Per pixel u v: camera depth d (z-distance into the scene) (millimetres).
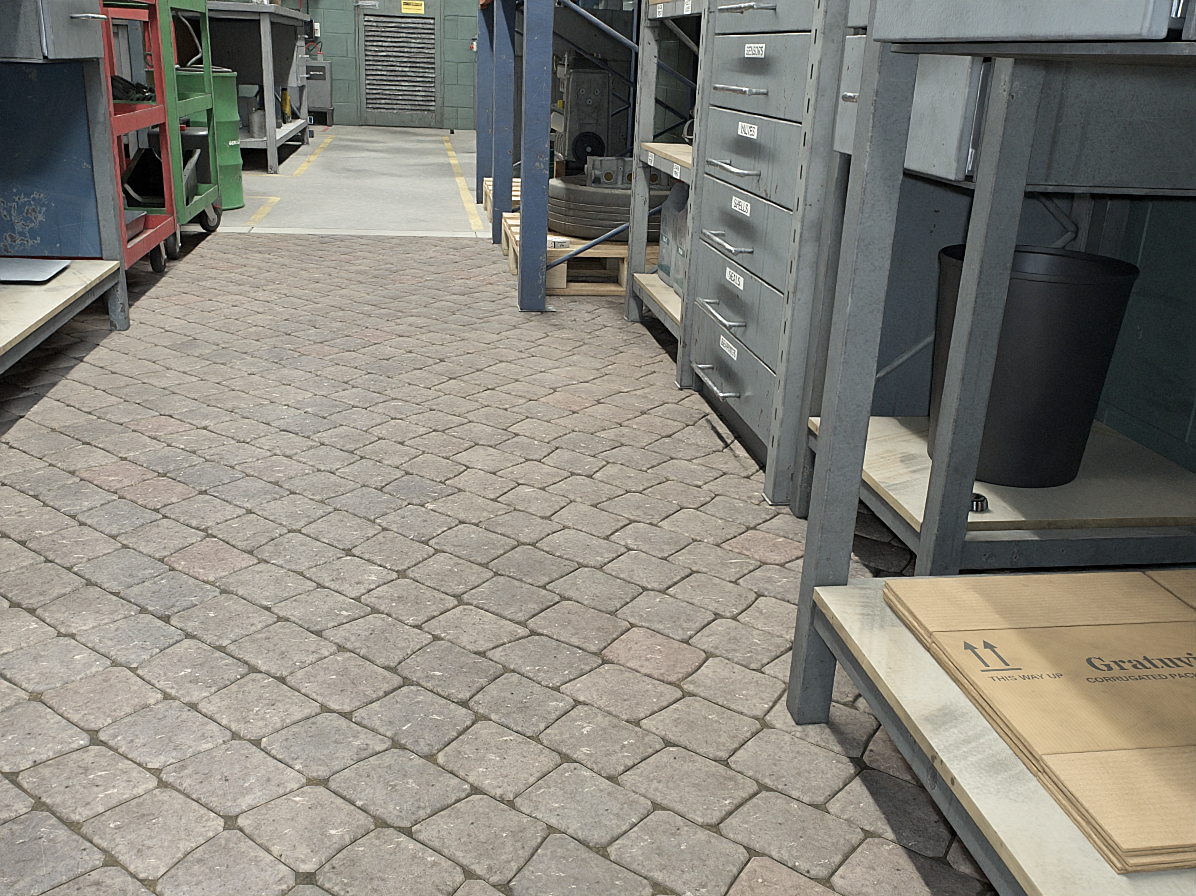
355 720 1240
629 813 1106
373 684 1308
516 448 2110
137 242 3018
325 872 1008
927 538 1371
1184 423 1664
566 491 1914
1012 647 1046
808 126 1693
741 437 2223
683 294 2497
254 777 1133
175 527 1700
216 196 4225
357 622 1448
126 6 3695
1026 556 1387
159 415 2207
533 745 1208
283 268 3682
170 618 1437
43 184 2699
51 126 2657
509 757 1185
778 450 1859
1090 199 1792
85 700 1250
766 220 1935
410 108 10280
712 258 2291
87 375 2430
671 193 2981
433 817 1087
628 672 1360
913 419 1798
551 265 3220
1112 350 1486
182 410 2234
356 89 10149
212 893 977
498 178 4248
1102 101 1246
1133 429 1782
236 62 7435
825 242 1701
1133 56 718
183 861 1013
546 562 1644
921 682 1025
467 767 1165
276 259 3819
